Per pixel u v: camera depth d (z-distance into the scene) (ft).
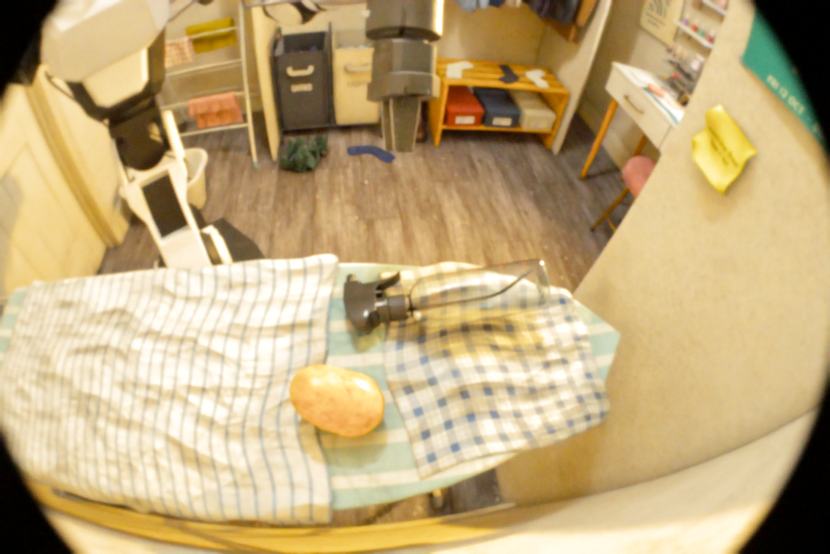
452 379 1.544
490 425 1.436
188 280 1.685
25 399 1.170
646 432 1.567
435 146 6.973
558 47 6.278
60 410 1.205
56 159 3.519
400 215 5.895
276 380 1.479
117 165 2.258
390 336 1.636
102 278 1.651
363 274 1.813
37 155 3.090
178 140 2.500
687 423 1.283
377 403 1.281
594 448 2.033
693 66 4.242
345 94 6.196
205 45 5.284
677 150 1.310
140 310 1.583
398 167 6.542
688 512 0.528
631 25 5.741
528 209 6.206
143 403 1.329
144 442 1.231
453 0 6.051
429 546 1.406
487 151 7.026
